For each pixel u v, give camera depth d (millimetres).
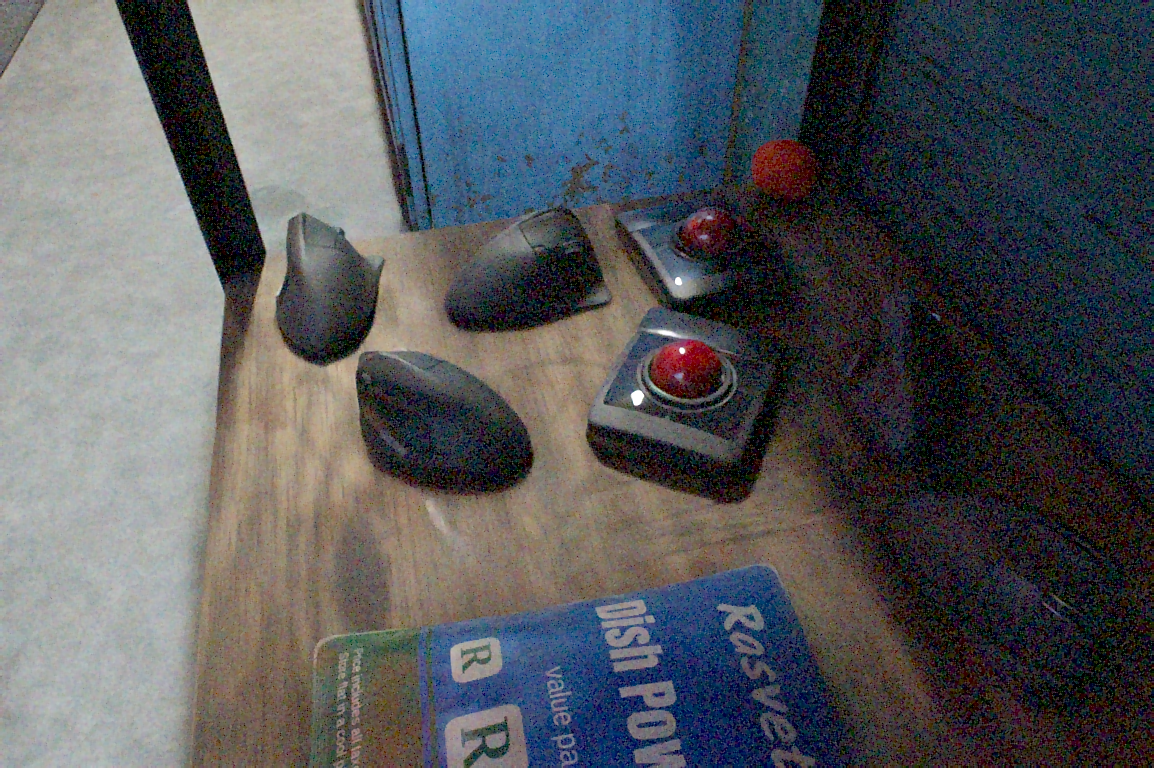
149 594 724
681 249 610
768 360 538
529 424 527
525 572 447
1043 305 543
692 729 336
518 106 868
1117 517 470
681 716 339
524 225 592
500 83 846
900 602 432
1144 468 489
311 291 566
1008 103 541
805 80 785
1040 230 534
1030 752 375
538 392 549
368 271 623
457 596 437
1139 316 473
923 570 425
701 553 455
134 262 1090
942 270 638
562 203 960
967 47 568
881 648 413
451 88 837
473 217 943
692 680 351
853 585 439
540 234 592
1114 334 492
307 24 1698
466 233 687
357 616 429
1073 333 523
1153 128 443
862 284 631
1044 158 520
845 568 447
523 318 605
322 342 566
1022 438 515
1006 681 396
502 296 586
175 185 1233
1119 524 466
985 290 595
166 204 1194
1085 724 384
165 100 562
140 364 943
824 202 717
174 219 1165
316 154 1298
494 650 360
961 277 618
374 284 624
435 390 475
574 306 609
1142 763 371
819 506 478
